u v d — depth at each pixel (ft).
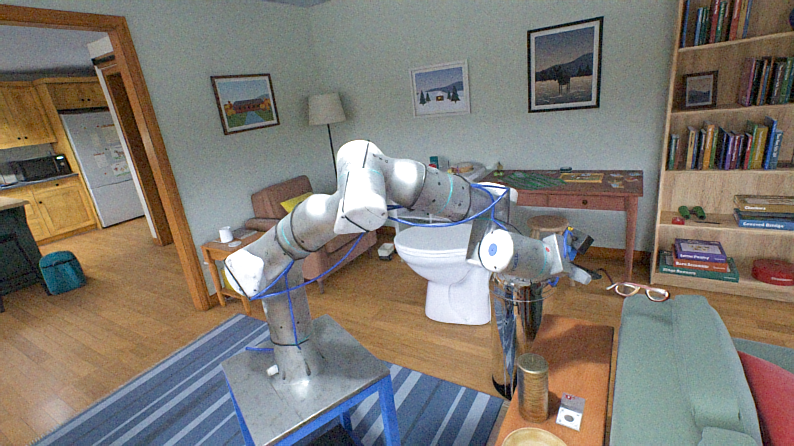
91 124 19.105
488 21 9.847
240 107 10.689
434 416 6.010
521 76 9.849
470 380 6.661
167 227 16.035
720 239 8.598
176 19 9.143
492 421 5.786
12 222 13.184
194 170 9.744
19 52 14.078
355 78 12.560
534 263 2.841
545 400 2.915
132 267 14.075
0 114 17.541
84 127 18.830
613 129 9.136
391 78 11.860
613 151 9.283
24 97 18.149
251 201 11.269
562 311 8.205
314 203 2.626
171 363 8.195
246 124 10.891
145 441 6.299
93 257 15.767
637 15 8.236
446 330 8.101
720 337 3.192
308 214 2.603
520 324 5.617
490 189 3.071
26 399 7.778
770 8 7.126
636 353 3.258
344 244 10.879
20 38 12.146
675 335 3.379
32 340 9.976
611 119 9.093
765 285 7.744
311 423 3.202
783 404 3.057
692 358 2.968
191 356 8.339
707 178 8.368
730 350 3.076
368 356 3.820
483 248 2.958
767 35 6.604
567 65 9.170
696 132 7.606
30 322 10.958
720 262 8.027
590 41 8.773
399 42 11.336
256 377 3.732
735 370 2.880
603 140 9.322
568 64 9.152
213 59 9.985
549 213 10.593
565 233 3.014
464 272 7.776
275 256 2.882
